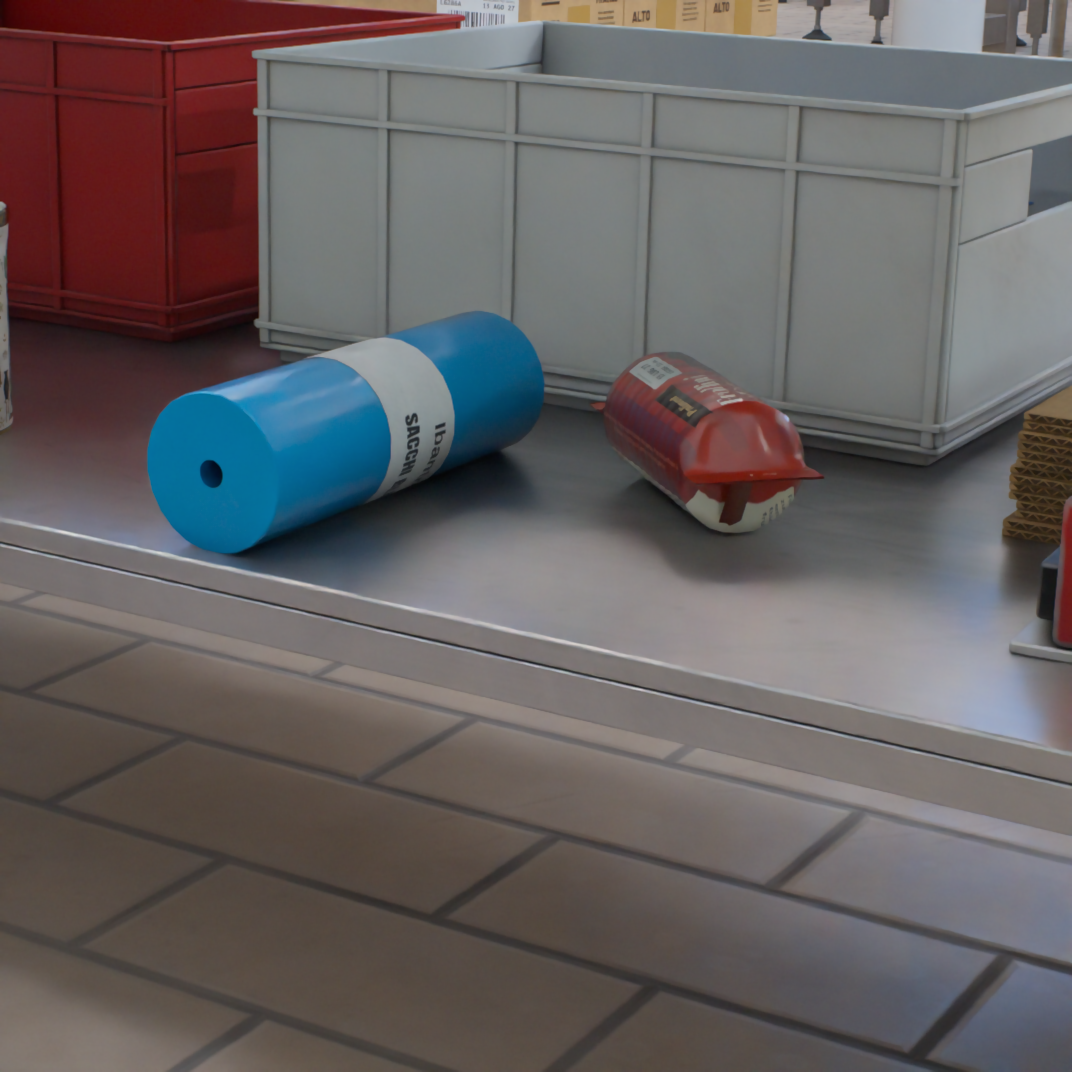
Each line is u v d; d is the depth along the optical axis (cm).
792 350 114.0
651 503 105.5
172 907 119.4
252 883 122.4
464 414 105.7
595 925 118.7
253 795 133.4
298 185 126.7
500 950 115.8
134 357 131.3
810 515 104.3
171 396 122.7
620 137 116.1
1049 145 135.2
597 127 116.6
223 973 112.7
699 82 145.6
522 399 110.0
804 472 99.7
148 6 166.0
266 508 94.9
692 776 137.7
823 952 116.5
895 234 109.9
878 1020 109.9
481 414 107.0
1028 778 79.1
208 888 121.7
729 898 122.1
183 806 131.7
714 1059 106.1
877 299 111.1
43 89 133.9
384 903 120.5
